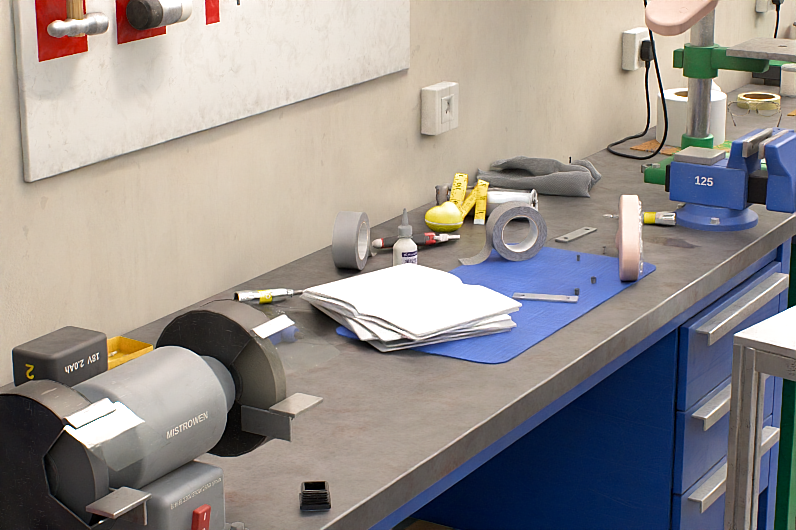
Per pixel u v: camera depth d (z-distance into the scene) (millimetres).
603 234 3124
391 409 2317
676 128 3984
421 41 3276
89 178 2531
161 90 2623
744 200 3133
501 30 3539
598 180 3409
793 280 3436
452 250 3030
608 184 3471
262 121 2877
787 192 3091
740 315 3059
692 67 3640
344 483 2088
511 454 3151
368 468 2131
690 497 3039
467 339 2577
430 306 2615
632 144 4036
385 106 3199
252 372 1961
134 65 2562
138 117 2586
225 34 2738
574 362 2494
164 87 2628
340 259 2888
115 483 1797
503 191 3199
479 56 3476
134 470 1790
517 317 2673
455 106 3352
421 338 2514
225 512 2011
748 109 4320
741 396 2882
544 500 3139
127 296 2643
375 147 3190
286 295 2753
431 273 2753
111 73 2521
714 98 3980
